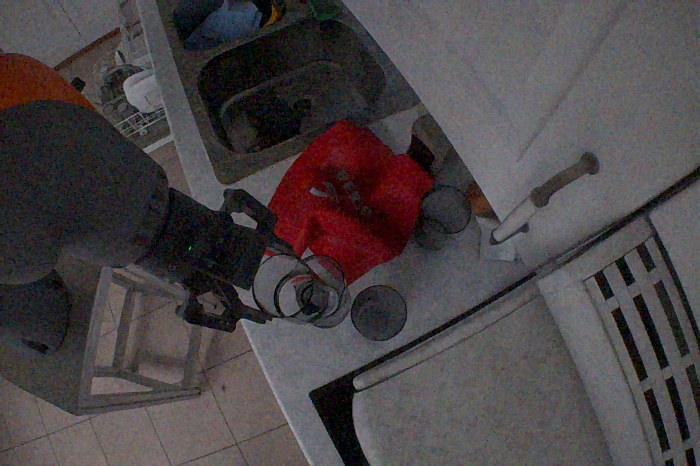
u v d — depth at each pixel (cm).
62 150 20.7
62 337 76.3
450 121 30.1
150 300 167.2
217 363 159.4
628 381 15.9
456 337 22.1
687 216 12.3
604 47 12.9
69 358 75.3
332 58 110.8
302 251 73.7
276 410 153.8
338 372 72.0
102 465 144.9
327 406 69.9
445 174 82.7
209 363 159.4
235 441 150.2
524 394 20.4
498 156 26.0
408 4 26.9
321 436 68.7
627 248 16.0
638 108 12.8
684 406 13.7
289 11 97.6
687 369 15.9
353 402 24.6
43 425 149.0
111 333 163.0
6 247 18.1
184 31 109.4
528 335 21.2
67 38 192.6
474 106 25.8
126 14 130.6
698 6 7.3
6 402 151.3
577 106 16.6
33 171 18.7
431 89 30.3
